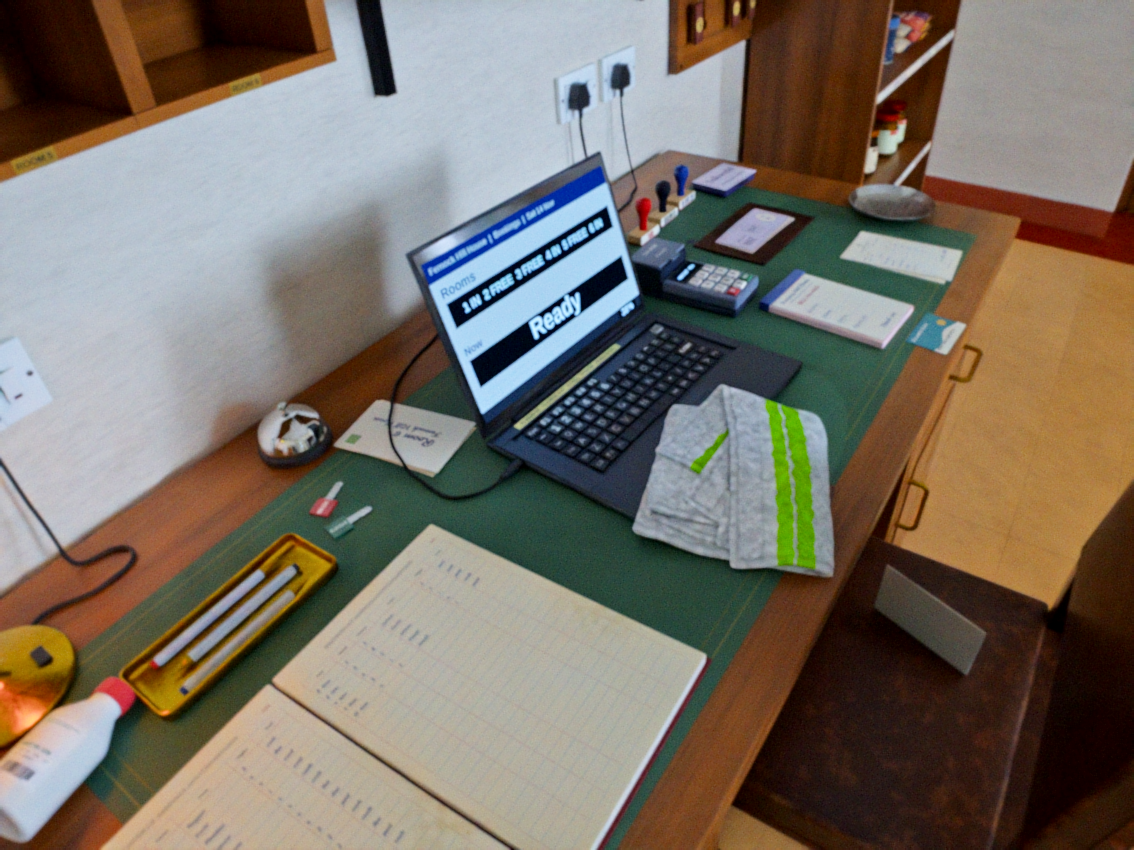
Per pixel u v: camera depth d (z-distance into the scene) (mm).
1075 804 601
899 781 841
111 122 542
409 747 579
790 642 650
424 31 966
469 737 583
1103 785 571
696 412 842
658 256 1092
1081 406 2034
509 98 1144
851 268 1143
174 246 786
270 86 815
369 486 828
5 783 512
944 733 880
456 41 1017
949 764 852
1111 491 1785
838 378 934
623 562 728
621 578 714
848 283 1109
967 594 1035
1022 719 898
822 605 677
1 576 739
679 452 793
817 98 1719
